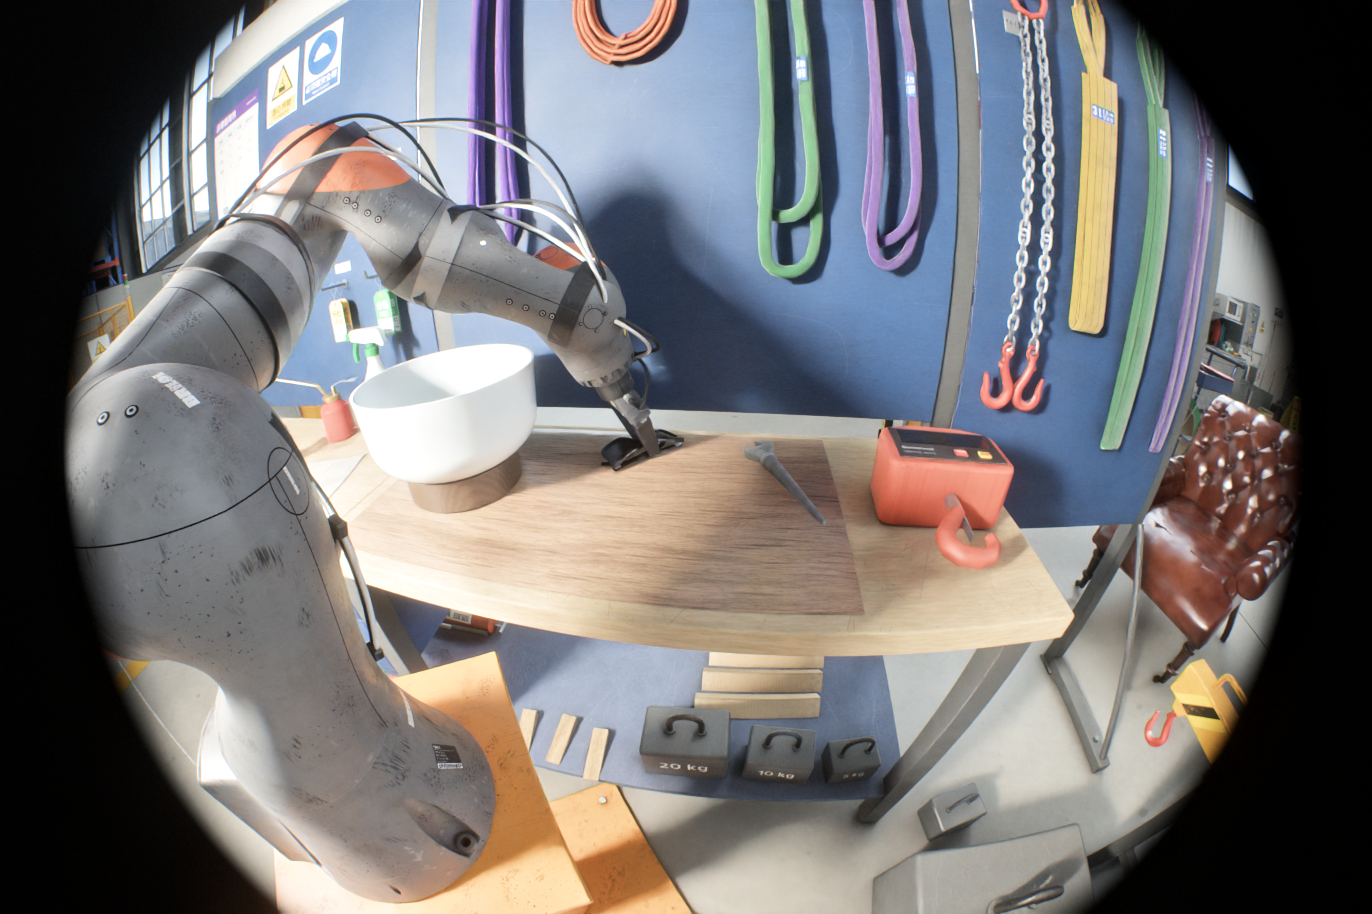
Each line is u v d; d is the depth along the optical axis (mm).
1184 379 615
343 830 178
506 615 472
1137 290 559
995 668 467
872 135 552
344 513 598
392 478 702
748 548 540
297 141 239
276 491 159
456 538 556
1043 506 828
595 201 700
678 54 561
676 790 763
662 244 722
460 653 1078
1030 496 823
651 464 734
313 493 199
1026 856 429
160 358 151
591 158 665
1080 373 683
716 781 781
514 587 481
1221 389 1344
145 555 89
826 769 757
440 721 335
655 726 803
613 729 905
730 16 516
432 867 220
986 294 664
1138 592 756
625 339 623
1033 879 380
